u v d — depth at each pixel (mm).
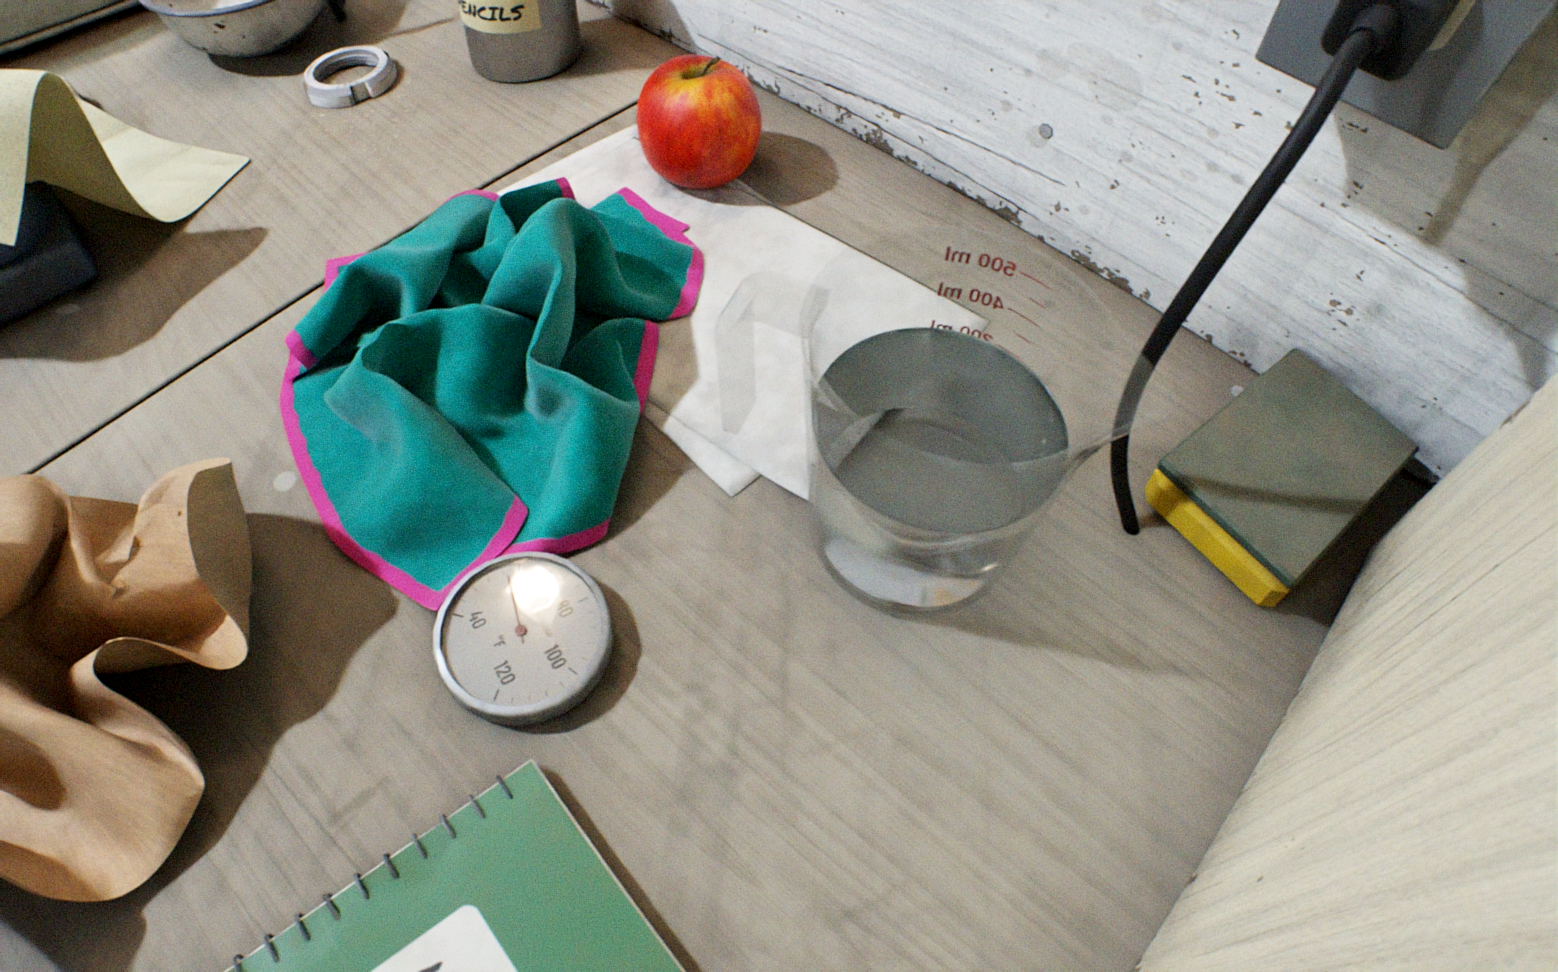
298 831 275
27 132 349
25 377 381
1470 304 314
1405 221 314
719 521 349
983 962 261
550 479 348
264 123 500
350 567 332
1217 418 350
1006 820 287
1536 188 277
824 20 457
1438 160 293
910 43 429
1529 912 114
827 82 484
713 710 306
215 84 527
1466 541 240
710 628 324
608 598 329
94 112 484
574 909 258
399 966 246
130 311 407
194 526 273
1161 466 339
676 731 301
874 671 316
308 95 507
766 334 404
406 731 297
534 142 487
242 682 303
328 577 329
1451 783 157
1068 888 274
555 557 323
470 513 332
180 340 397
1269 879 210
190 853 268
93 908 256
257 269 425
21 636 289
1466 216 297
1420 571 264
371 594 326
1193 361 408
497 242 395
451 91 518
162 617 299
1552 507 198
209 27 497
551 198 428
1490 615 191
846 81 474
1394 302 335
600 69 534
